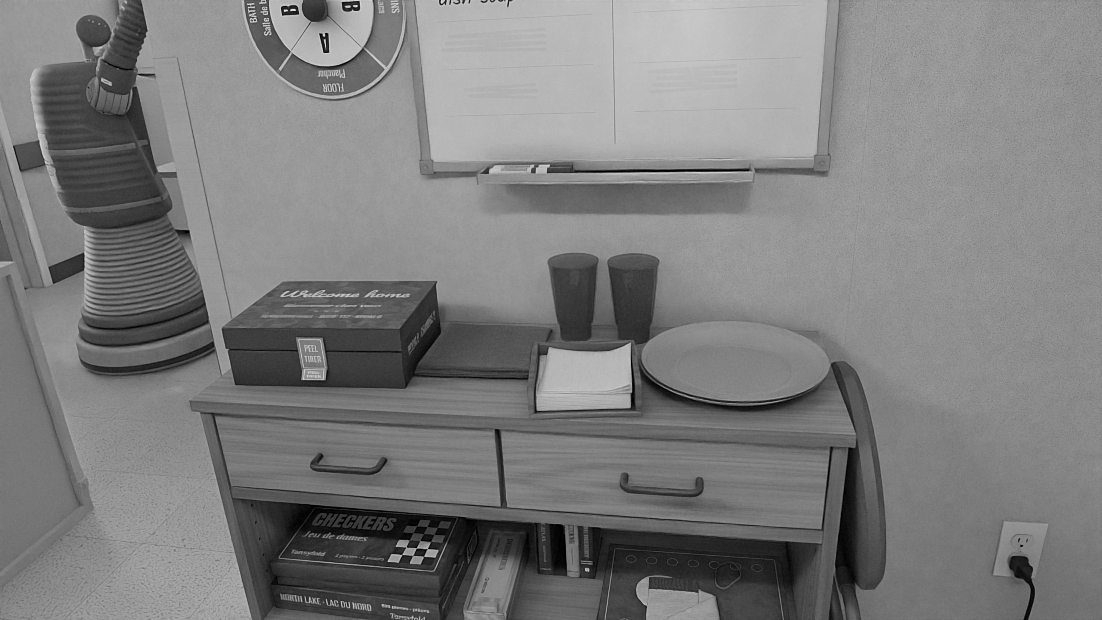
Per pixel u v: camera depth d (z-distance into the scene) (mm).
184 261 3154
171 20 1197
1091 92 999
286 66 1184
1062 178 1045
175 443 2506
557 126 1134
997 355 1152
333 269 1308
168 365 3048
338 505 1088
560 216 1199
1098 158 1027
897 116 1055
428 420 994
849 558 1069
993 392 1174
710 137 1100
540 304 1260
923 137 1059
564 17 1076
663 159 1122
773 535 974
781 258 1159
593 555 1248
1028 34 989
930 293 1136
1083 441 1176
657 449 958
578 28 1078
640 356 1070
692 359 1084
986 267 1107
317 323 1058
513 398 1017
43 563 1954
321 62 1166
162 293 3042
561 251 1220
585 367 1017
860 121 1067
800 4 1015
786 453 927
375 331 1031
